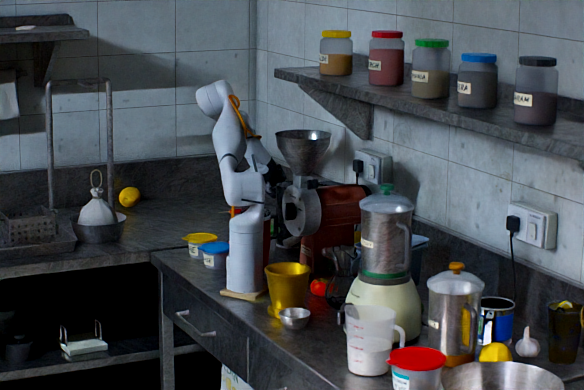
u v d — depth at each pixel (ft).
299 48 13.116
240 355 9.846
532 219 9.303
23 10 12.737
